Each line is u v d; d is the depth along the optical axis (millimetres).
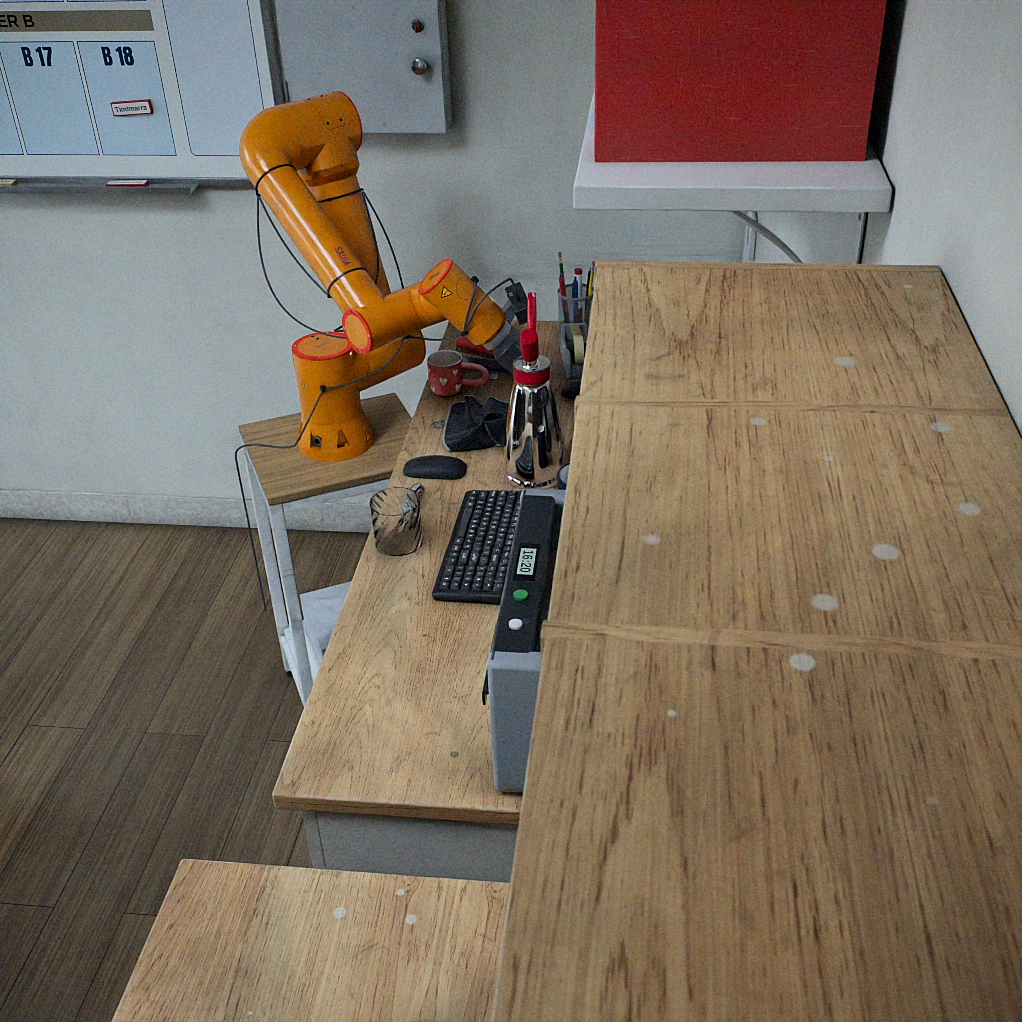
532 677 1314
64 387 3046
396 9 2336
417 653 1661
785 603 506
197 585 3023
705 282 795
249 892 1255
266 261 2777
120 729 2593
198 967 1181
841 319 740
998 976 354
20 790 2451
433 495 2000
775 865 391
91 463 3177
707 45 985
